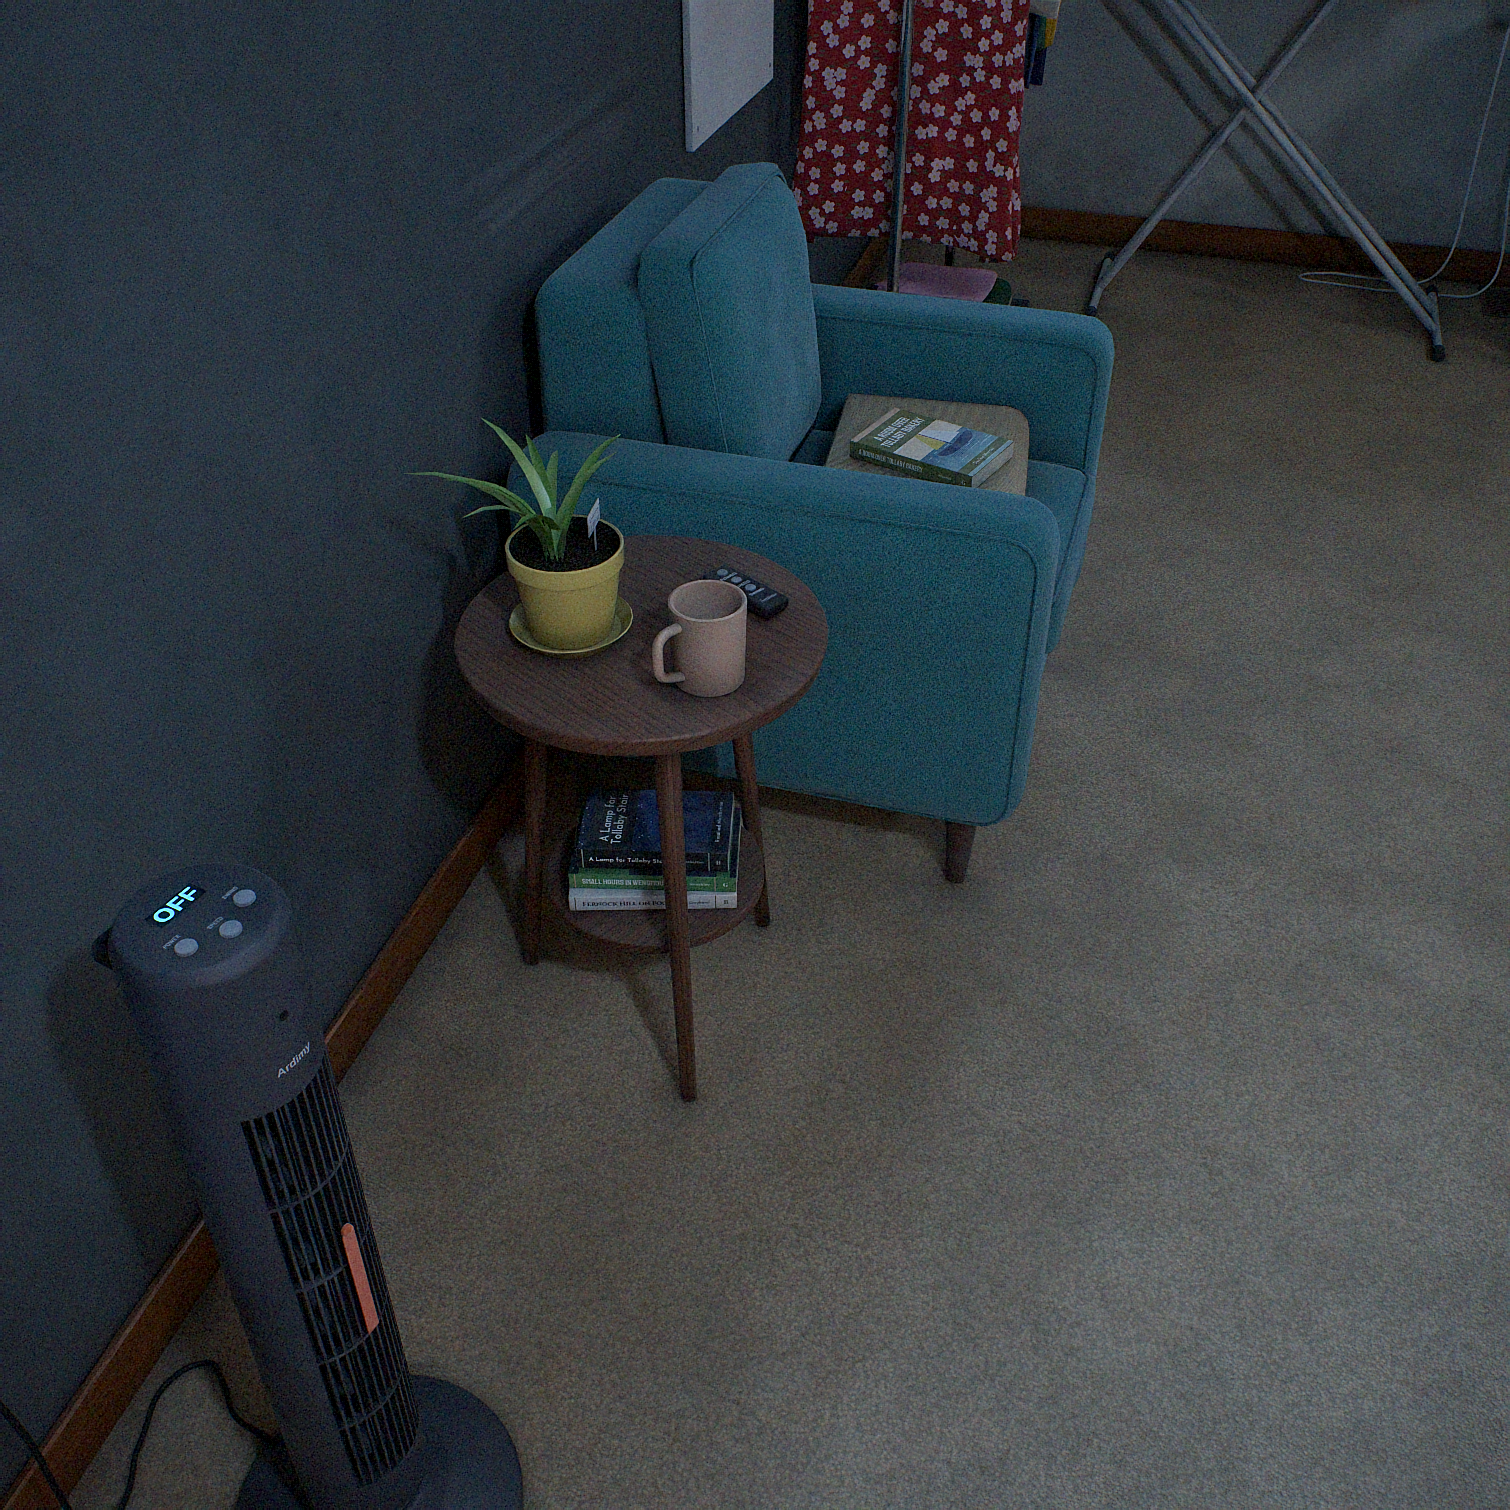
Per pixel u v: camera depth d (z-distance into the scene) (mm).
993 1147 1841
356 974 1930
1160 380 3547
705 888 1839
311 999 1065
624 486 1923
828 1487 1518
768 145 2998
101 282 1263
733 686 1589
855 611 1917
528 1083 1917
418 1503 1445
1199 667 2635
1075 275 4061
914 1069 1936
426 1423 1537
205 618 1486
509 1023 1995
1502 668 2634
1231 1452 1546
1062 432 2331
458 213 1832
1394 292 3972
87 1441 1521
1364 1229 1752
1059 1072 1932
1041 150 4144
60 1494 1292
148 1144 1552
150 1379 1606
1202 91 3945
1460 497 3111
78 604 1306
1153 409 3427
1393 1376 1611
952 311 2321
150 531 1381
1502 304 3905
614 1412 1578
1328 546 2956
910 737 2008
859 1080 1921
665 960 2084
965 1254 1725
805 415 2243
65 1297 1464
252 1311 1192
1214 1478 1525
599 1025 1992
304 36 1472
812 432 2377
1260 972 2069
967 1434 1561
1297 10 3777
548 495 1621
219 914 1005
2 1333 1382
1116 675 2615
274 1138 1166
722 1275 1704
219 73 1360
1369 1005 2022
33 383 1209
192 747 1503
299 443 1590
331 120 1541
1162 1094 1905
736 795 2361
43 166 1178
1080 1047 1965
